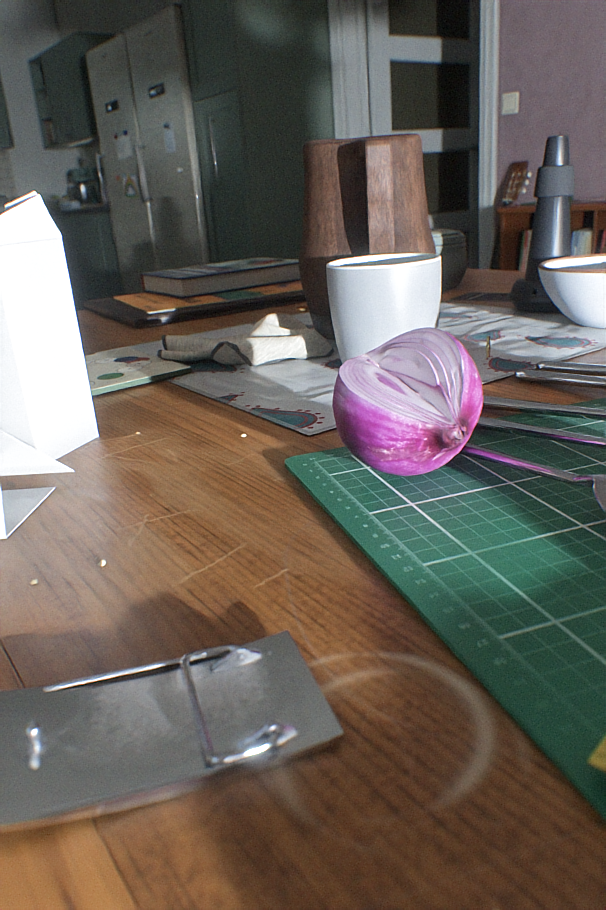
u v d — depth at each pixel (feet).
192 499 1.132
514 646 0.698
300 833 0.526
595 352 1.826
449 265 2.993
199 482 1.198
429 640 0.735
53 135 20.998
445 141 13.714
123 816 0.554
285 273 3.356
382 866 0.495
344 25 12.003
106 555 0.973
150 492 1.174
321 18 12.114
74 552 0.989
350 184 1.997
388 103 12.739
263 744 0.587
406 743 0.602
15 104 20.620
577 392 1.511
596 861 0.486
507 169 10.252
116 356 2.150
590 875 0.477
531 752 0.582
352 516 1.004
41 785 0.566
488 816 0.527
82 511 1.122
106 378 1.885
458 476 1.109
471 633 0.724
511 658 0.681
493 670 0.667
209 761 0.577
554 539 0.895
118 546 0.996
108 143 15.422
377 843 0.513
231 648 0.717
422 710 0.639
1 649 0.781
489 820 0.524
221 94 11.864
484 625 0.735
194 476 1.226
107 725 0.637
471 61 13.611
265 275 3.302
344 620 0.781
